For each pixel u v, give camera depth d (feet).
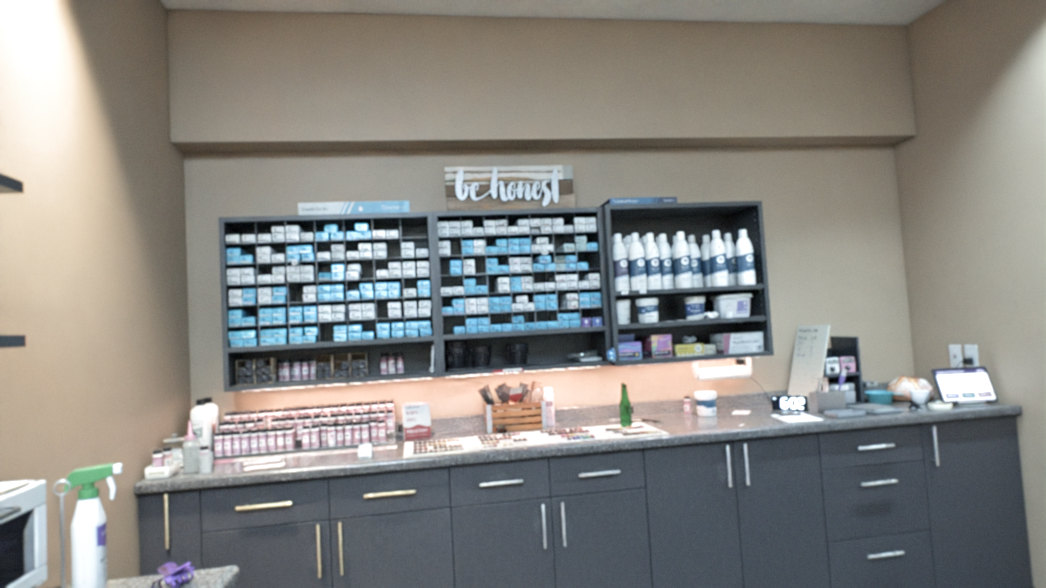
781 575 8.975
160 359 8.639
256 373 9.473
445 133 10.036
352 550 8.092
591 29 10.530
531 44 10.351
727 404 10.995
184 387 9.478
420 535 8.235
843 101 11.185
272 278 9.336
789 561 9.007
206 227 9.914
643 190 11.087
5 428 5.346
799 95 11.057
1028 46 9.287
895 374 11.629
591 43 10.515
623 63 10.582
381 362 10.065
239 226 9.610
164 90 9.252
